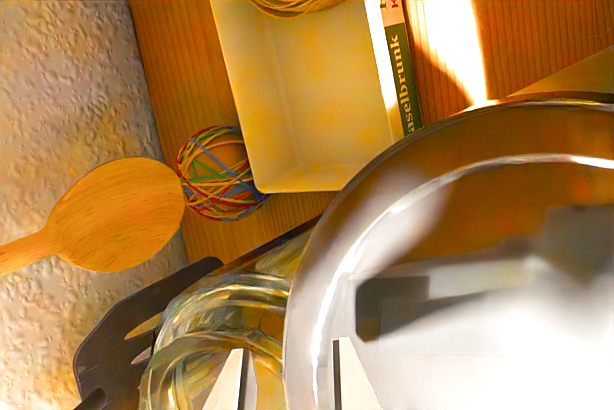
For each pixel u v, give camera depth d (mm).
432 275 262
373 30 394
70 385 464
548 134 230
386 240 263
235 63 432
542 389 262
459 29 416
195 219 514
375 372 283
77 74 459
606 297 244
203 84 478
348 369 253
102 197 400
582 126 226
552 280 248
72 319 463
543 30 402
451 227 254
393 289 269
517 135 234
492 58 415
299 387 292
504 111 233
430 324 268
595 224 238
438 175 246
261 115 448
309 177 457
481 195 247
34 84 436
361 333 279
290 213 488
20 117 430
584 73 283
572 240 242
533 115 230
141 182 419
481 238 252
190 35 470
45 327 448
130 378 433
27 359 440
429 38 423
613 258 240
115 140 482
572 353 254
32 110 436
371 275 270
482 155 239
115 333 424
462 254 256
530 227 245
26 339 439
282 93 460
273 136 456
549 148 232
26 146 434
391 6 409
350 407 239
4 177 424
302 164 472
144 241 420
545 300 251
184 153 445
